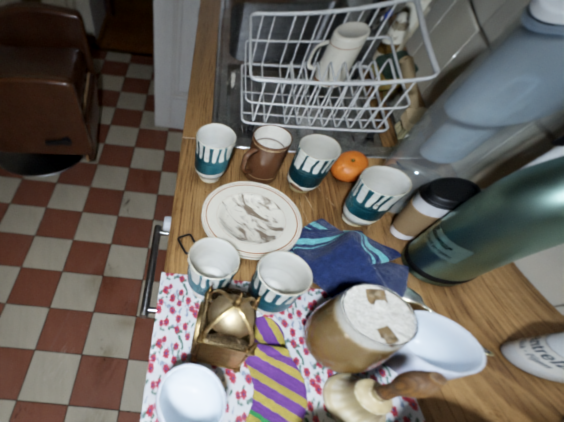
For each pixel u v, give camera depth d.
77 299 1.521
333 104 0.882
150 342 1.423
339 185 0.717
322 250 0.574
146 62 2.669
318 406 0.471
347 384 0.456
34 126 1.626
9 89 1.480
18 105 1.538
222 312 0.383
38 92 1.490
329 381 0.483
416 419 0.471
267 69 0.966
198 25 1.081
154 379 0.480
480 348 0.446
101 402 1.288
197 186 0.702
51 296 1.524
